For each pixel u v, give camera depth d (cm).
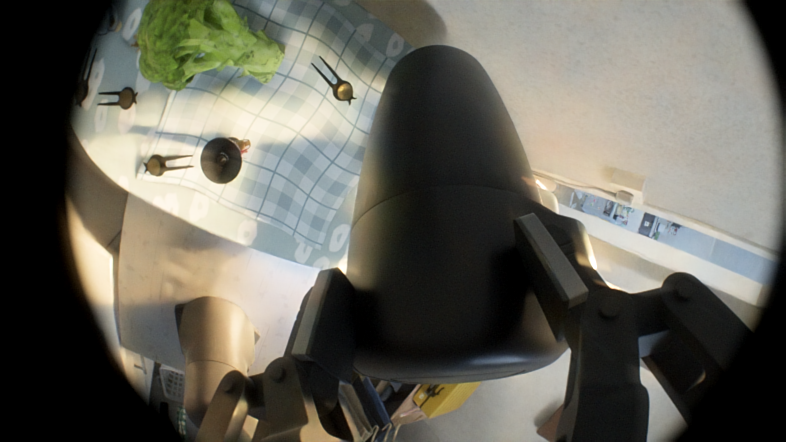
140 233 23.0
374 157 14.3
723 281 66.6
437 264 8.1
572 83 33.1
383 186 11.7
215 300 31.9
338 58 31.5
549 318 6.0
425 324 6.8
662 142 29.8
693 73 15.9
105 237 20.8
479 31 33.7
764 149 12.3
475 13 30.1
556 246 6.2
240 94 25.5
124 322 19.4
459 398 136.7
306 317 6.3
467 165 11.2
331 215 36.7
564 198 271.7
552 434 93.9
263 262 37.4
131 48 14.1
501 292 7.4
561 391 117.1
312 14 27.4
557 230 7.2
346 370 6.2
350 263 10.6
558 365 129.4
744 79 10.3
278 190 31.4
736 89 12.0
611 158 46.2
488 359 6.2
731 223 28.7
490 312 6.9
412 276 8.0
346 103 33.9
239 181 28.0
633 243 121.2
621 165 45.8
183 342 22.3
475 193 10.1
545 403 118.9
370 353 7.0
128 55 14.1
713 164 23.3
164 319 25.9
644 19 15.7
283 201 32.2
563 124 46.4
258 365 39.2
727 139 17.7
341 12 29.7
